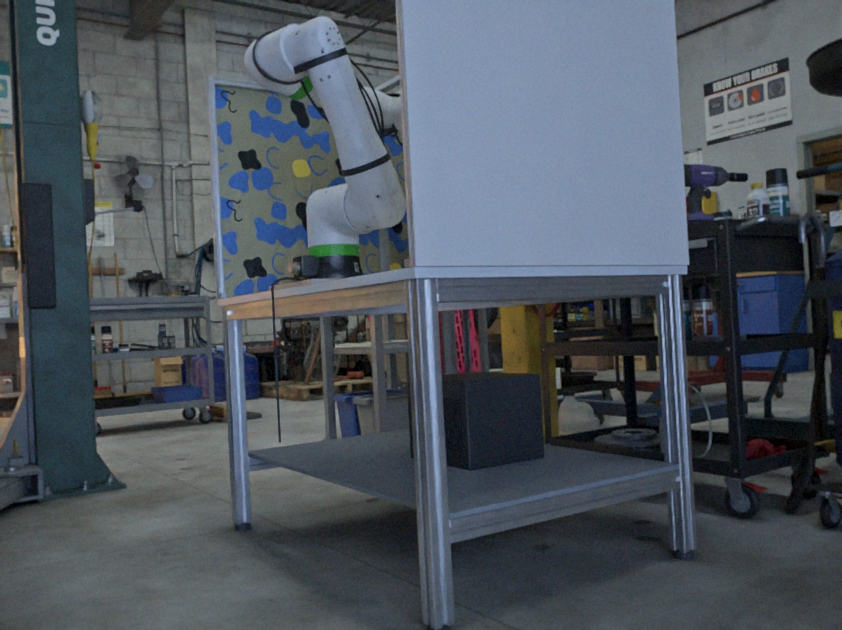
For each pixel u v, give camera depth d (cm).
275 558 211.1
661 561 191.5
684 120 811.1
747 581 174.4
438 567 151.8
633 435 275.2
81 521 266.6
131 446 445.8
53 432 315.9
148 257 786.8
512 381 204.8
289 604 175.1
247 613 170.9
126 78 781.7
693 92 801.0
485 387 199.9
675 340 191.9
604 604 165.1
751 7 740.2
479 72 160.1
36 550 232.2
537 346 310.7
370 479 192.2
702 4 788.6
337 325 732.3
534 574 186.8
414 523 240.4
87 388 323.7
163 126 800.4
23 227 337.5
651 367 804.1
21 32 315.3
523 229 164.8
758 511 233.3
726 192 773.9
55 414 316.6
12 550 233.6
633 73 185.2
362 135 188.6
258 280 254.7
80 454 321.2
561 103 172.2
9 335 714.4
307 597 179.1
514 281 165.0
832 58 203.0
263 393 734.0
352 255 206.6
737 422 219.7
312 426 493.8
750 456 241.8
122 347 511.8
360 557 208.0
